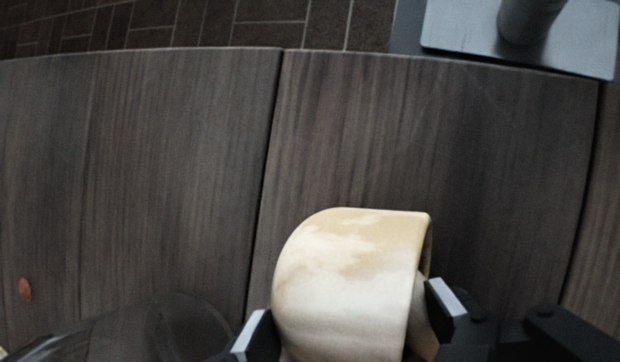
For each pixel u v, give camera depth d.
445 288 0.123
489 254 0.169
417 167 0.182
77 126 0.283
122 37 1.301
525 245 0.162
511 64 0.556
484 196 0.170
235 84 0.221
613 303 0.145
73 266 0.292
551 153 0.157
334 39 0.980
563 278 0.156
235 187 0.222
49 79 0.303
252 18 1.076
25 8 1.641
